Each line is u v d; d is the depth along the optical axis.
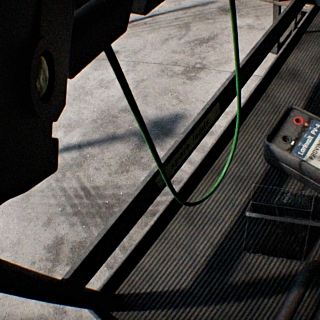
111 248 0.251
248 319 0.263
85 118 1.746
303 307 0.255
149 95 1.719
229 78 0.297
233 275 0.293
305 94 0.403
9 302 1.183
